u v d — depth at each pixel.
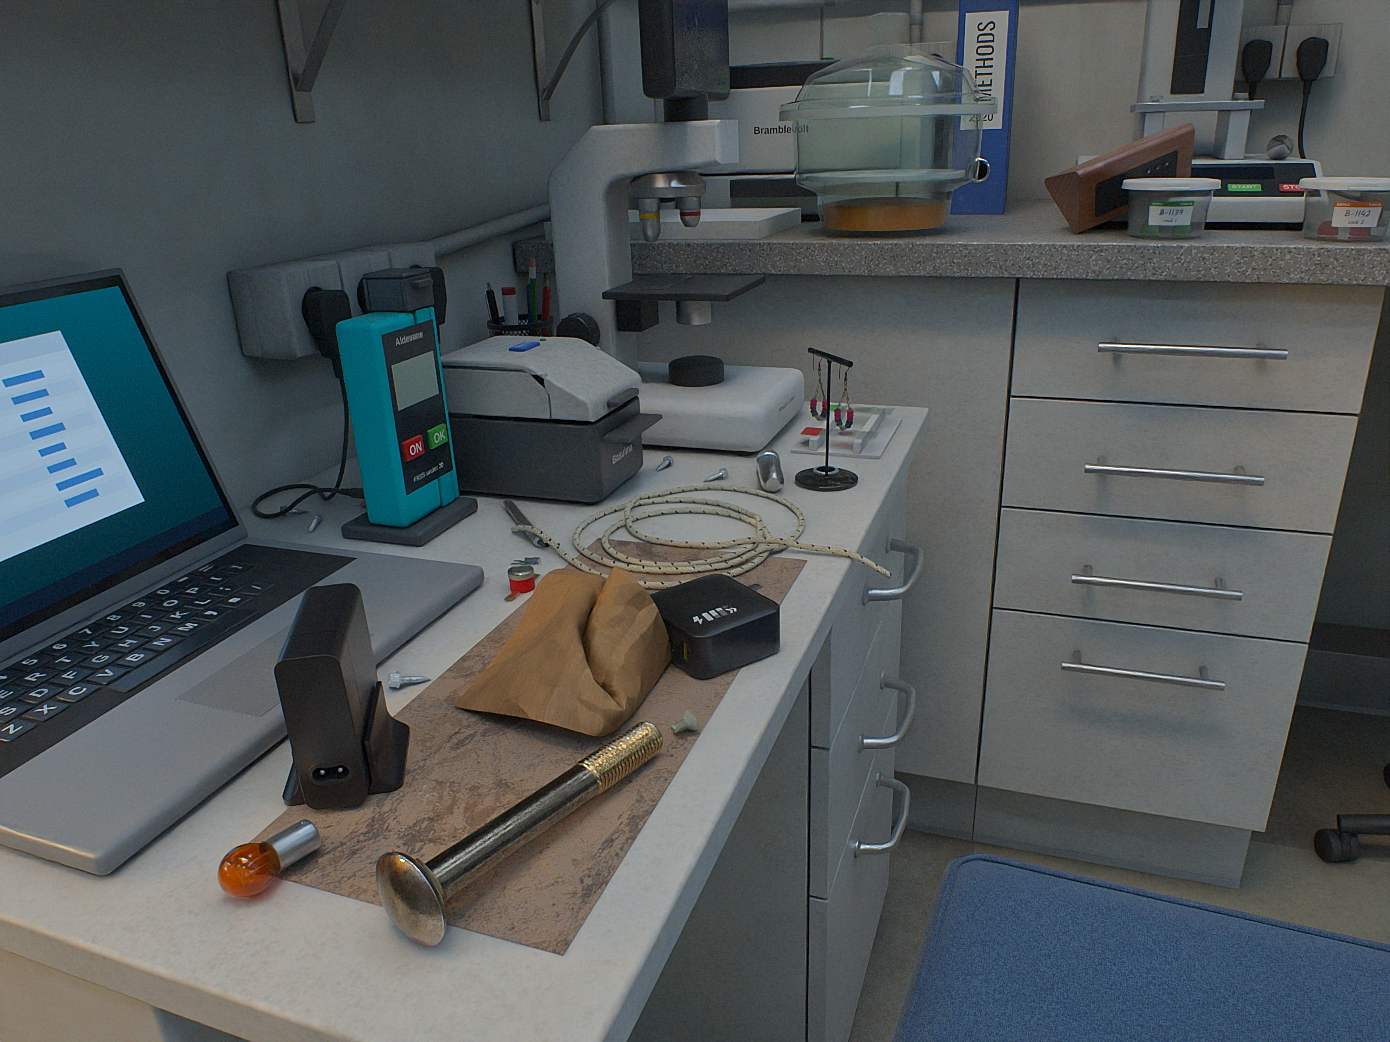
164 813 0.456
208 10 0.797
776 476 0.860
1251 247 0.996
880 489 0.871
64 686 0.563
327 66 0.934
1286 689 1.191
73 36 0.689
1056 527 1.215
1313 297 1.028
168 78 0.769
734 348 1.272
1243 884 1.389
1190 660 1.219
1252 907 1.347
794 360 1.251
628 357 1.069
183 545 0.723
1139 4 1.540
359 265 0.915
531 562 0.742
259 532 0.829
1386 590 1.738
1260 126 1.546
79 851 0.428
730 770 0.494
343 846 0.448
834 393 1.249
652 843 0.444
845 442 0.992
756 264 1.180
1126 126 1.611
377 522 0.795
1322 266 0.981
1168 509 1.161
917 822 1.528
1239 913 0.751
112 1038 0.505
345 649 0.458
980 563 1.267
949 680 1.345
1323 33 1.422
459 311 1.187
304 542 0.803
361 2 0.969
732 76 1.361
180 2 0.771
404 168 1.061
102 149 0.722
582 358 0.878
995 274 1.092
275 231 0.895
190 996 0.380
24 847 0.441
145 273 0.769
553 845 0.444
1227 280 1.015
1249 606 1.170
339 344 0.742
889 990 1.246
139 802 0.458
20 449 0.628
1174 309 1.079
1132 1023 0.657
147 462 0.709
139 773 0.480
